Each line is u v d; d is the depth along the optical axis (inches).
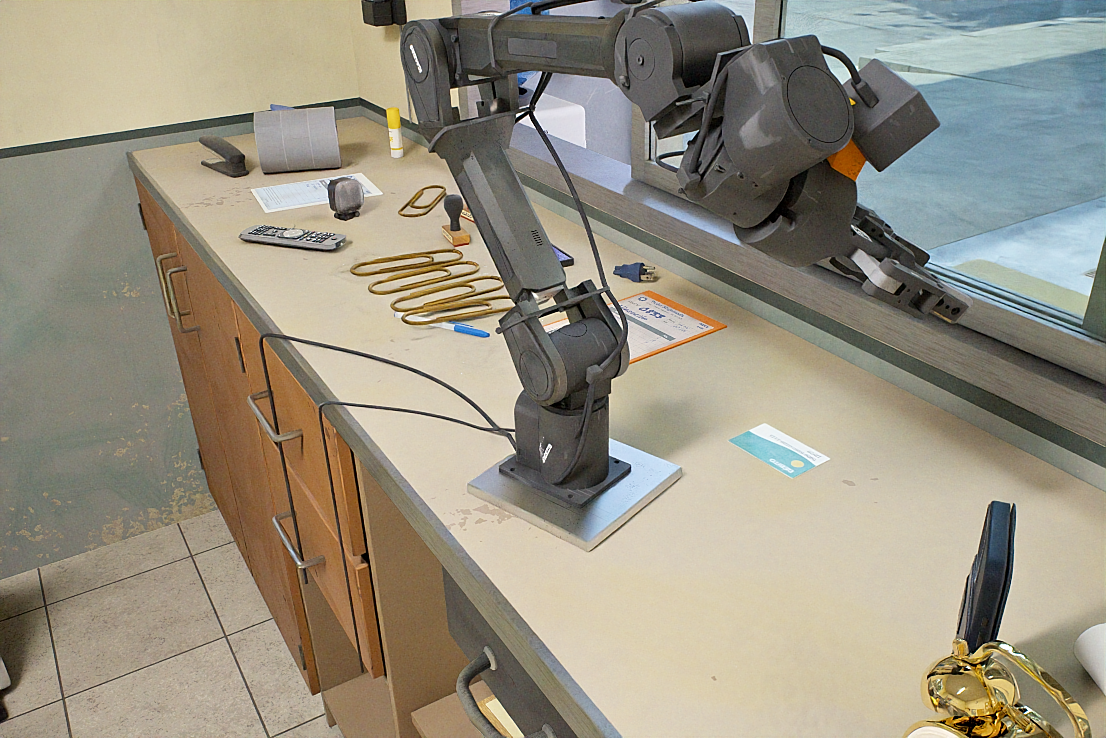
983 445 37.15
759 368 43.26
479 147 33.12
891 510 33.65
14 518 88.60
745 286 48.68
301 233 58.59
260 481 65.68
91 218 81.86
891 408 39.82
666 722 25.66
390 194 67.94
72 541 92.39
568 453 33.45
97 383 87.66
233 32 81.91
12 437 85.63
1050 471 35.48
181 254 69.21
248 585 88.58
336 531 49.62
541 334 31.54
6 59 74.20
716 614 29.27
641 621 29.09
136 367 88.94
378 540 45.85
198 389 81.86
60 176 79.35
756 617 29.11
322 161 72.51
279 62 84.84
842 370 42.87
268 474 62.54
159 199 70.56
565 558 31.83
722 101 22.85
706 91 22.96
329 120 71.52
